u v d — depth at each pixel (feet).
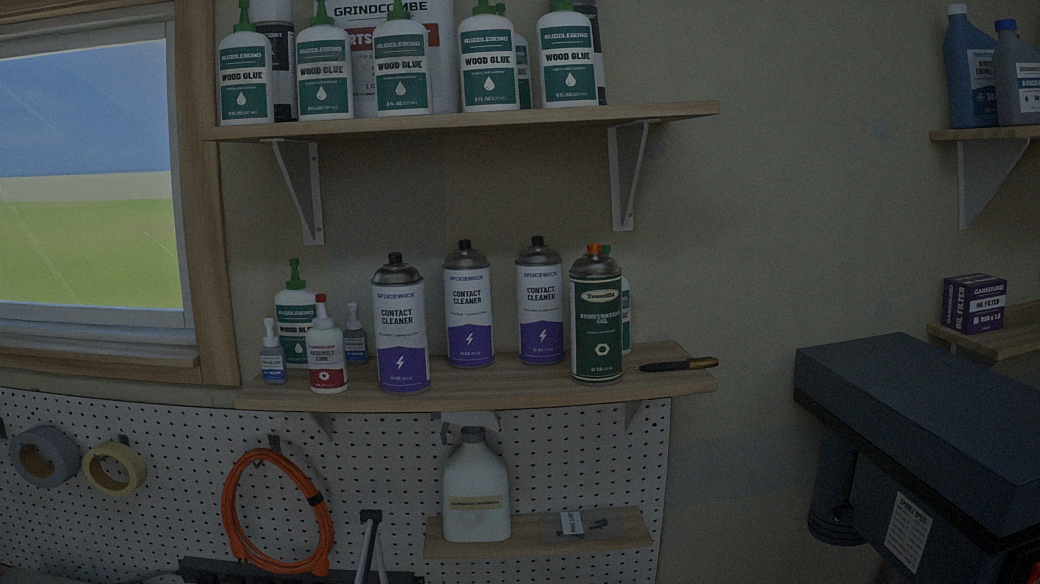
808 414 3.046
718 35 3.141
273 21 2.974
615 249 3.156
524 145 3.201
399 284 2.632
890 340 2.821
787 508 3.032
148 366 3.274
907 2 3.058
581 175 3.177
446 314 3.014
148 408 3.231
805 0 3.108
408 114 2.593
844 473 2.565
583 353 2.595
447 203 3.221
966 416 1.802
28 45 3.736
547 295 2.915
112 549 3.237
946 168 3.020
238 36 2.658
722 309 3.106
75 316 3.670
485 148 3.214
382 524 3.123
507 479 2.848
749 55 3.127
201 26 3.291
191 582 3.079
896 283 3.029
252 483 3.180
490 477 2.807
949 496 1.575
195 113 3.282
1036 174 2.961
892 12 3.065
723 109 3.132
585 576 3.031
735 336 3.096
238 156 3.303
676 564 3.070
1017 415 1.676
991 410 1.783
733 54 3.133
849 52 3.083
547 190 3.188
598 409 3.060
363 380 2.841
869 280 3.043
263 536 3.169
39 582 2.888
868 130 3.066
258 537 3.171
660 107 2.450
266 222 3.284
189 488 3.206
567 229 3.176
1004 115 2.438
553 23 2.565
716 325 3.106
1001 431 1.607
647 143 3.155
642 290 3.140
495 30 2.574
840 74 3.085
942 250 3.009
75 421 3.264
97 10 3.536
